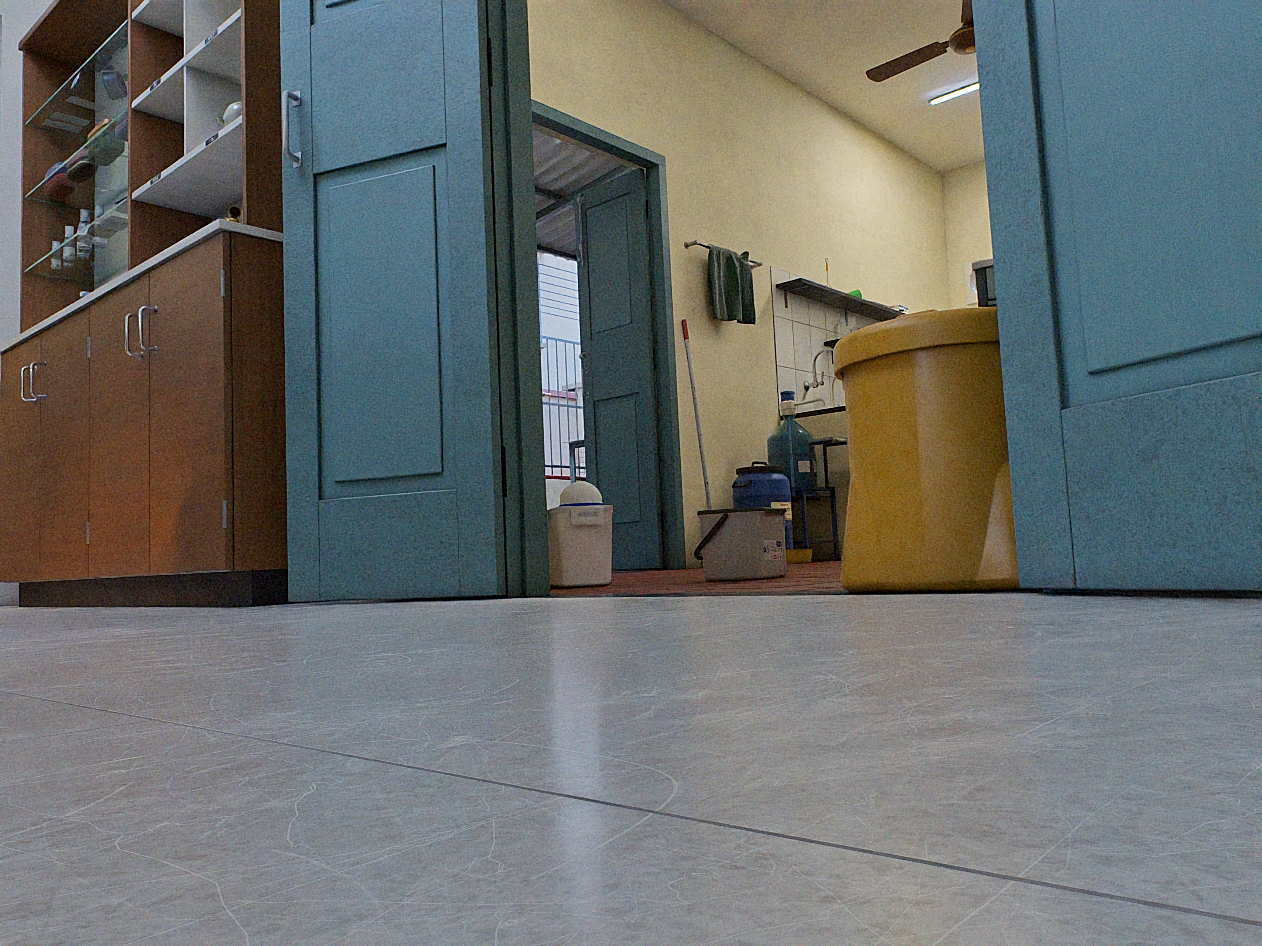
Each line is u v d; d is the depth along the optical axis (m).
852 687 0.475
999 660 0.555
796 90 6.209
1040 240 1.170
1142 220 1.050
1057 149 1.159
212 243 2.183
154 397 2.366
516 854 0.228
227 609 2.014
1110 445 1.084
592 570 2.438
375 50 2.059
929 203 7.597
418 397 1.964
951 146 7.303
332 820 0.267
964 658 0.572
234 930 0.188
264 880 0.217
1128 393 1.073
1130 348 1.064
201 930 0.188
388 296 2.009
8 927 0.195
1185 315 1.006
